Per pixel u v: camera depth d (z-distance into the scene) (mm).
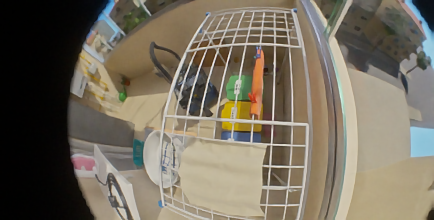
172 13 618
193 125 1309
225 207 306
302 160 521
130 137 1231
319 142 365
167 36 904
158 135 605
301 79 613
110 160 654
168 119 1340
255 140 903
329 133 303
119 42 591
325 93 336
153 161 592
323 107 351
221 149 348
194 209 431
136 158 557
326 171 288
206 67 1478
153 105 1403
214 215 427
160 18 612
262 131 1270
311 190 360
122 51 756
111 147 735
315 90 419
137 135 1311
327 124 320
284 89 1282
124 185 127
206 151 345
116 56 762
